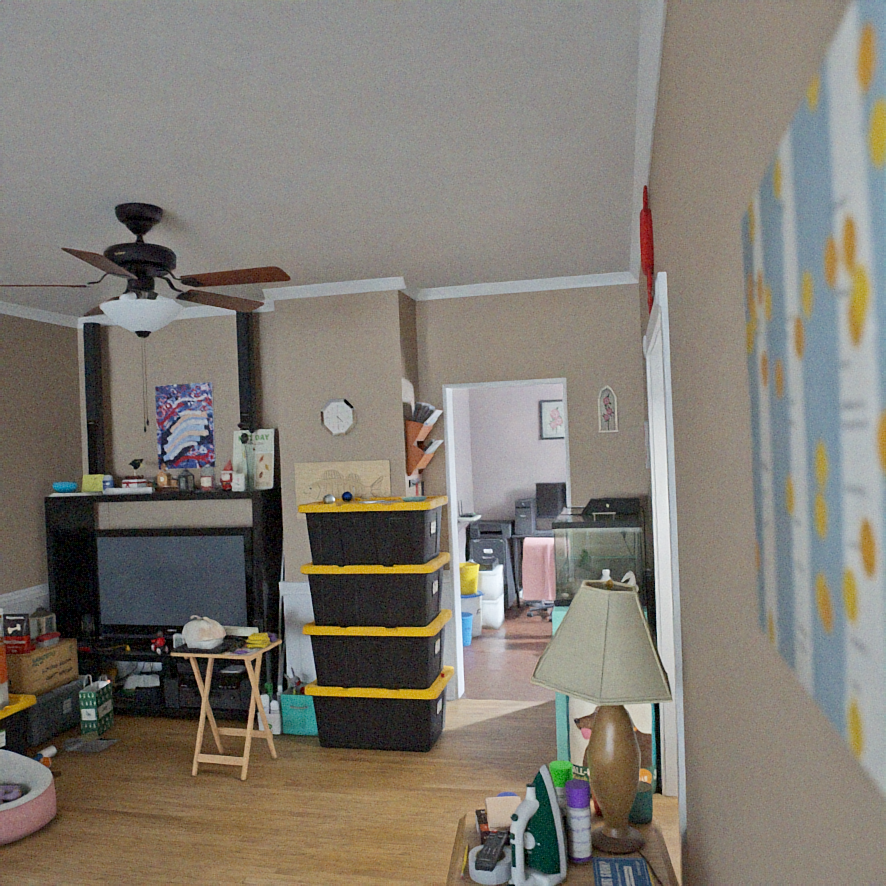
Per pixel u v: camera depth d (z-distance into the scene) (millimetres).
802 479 570
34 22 1824
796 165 540
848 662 464
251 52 2031
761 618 770
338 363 5001
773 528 691
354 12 1864
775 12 664
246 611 5212
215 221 3520
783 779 779
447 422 5290
